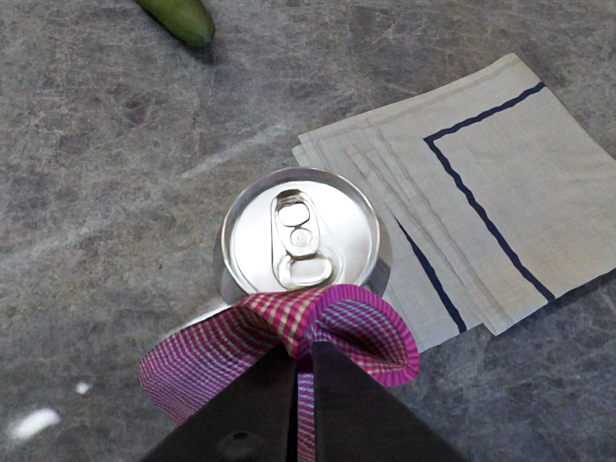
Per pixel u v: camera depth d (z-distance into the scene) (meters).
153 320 0.270
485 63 0.348
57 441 0.243
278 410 0.078
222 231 0.153
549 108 0.319
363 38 0.363
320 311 0.113
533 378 0.251
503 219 0.287
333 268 0.151
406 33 0.364
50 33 0.375
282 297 0.115
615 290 0.270
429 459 0.060
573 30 0.361
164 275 0.282
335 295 0.118
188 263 0.285
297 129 0.327
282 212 0.160
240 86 0.345
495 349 0.258
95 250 0.290
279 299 0.114
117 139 0.327
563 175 0.300
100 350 0.263
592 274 0.262
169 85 0.347
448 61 0.350
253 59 0.357
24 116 0.338
